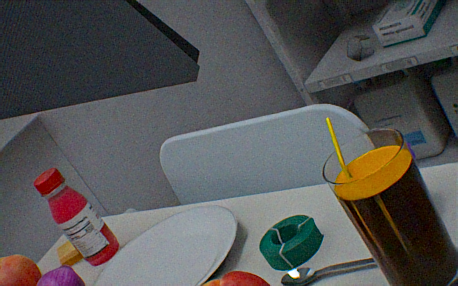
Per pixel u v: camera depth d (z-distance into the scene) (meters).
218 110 1.723
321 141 0.869
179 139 1.022
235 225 0.831
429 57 1.621
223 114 1.734
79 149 1.403
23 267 0.973
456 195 0.681
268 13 1.941
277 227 0.770
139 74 0.072
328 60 1.906
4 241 1.242
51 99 0.058
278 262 0.732
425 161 1.950
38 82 0.056
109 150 1.458
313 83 1.843
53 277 0.897
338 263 0.696
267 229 0.829
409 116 1.897
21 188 1.289
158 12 1.632
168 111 1.601
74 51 0.060
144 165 1.521
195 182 1.048
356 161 0.580
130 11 0.068
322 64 1.905
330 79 1.804
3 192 1.259
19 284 0.959
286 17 2.001
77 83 0.061
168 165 1.065
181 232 0.923
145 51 0.072
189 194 1.071
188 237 0.909
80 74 0.061
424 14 1.697
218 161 0.996
